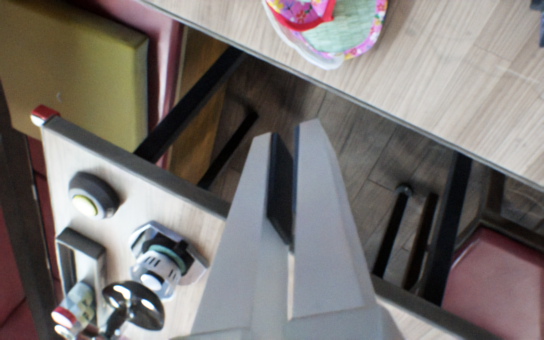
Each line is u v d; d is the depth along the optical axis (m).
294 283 0.113
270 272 0.128
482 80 0.404
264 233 0.131
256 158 0.150
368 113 1.329
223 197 1.808
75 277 0.978
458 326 0.640
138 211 0.740
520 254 0.847
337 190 0.130
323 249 0.116
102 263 0.868
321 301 0.107
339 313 0.100
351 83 0.456
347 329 0.097
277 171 0.146
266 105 1.451
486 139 0.437
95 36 0.859
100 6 0.877
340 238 0.116
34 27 0.904
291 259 0.666
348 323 0.098
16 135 1.270
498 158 0.444
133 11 0.856
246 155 1.619
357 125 1.369
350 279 0.108
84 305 0.956
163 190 0.681
